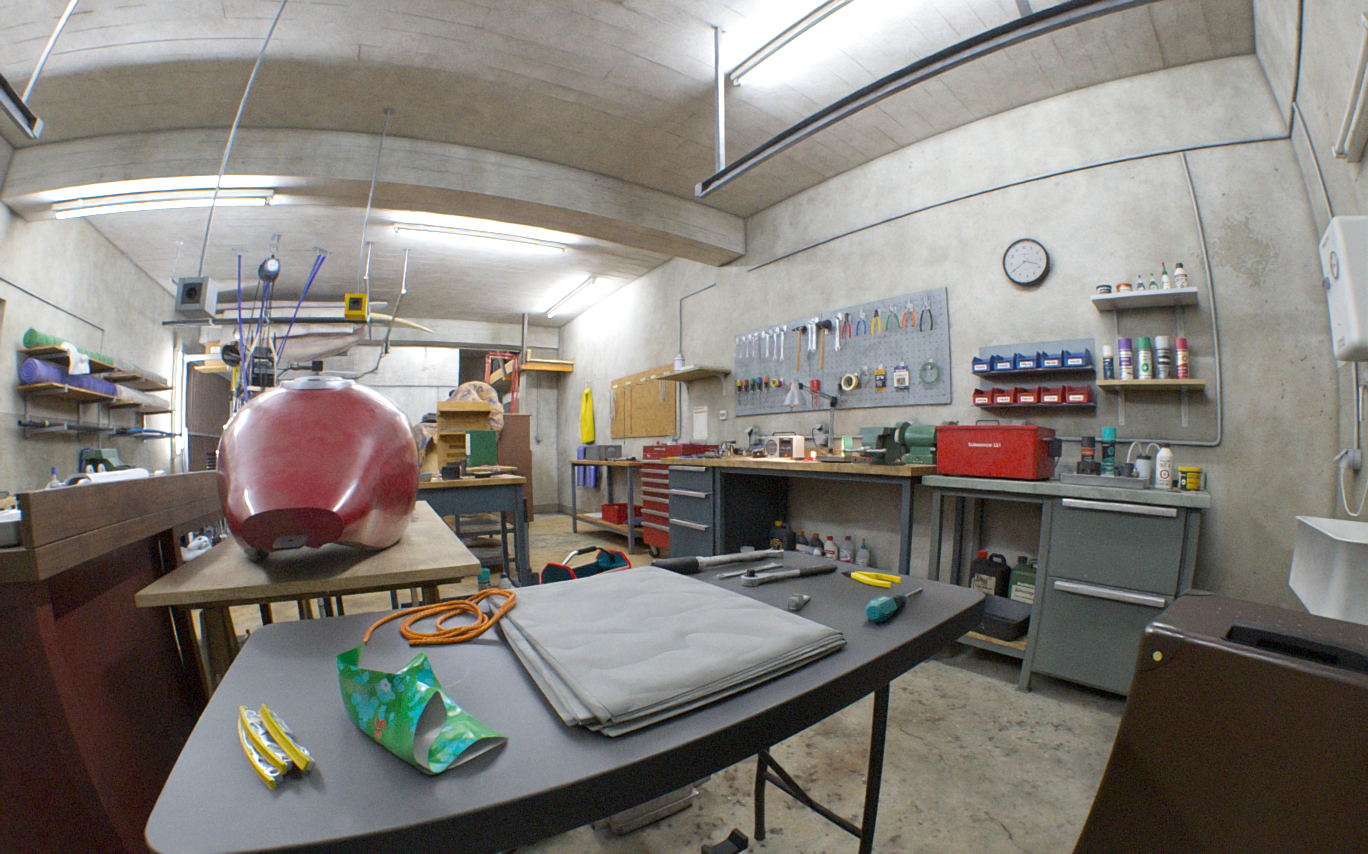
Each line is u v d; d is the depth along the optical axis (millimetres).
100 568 438
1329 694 239
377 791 250
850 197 2792
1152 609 1245
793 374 3350
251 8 814
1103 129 1481
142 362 2688
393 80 1585
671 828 1088
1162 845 392
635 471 5316
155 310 2797
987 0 1152
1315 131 558
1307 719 258
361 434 752
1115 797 478
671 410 4638
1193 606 500
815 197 3025
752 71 1781
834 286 2998
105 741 352
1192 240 1302
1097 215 1635
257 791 213
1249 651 344
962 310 2313
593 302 5895
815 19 1429
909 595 685
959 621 626
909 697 1736
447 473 2100
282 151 1670
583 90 1960
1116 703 1426
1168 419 1535
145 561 602
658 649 484
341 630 517
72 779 261
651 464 4092
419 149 2147
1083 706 1462
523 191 2574
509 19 1379
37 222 916
